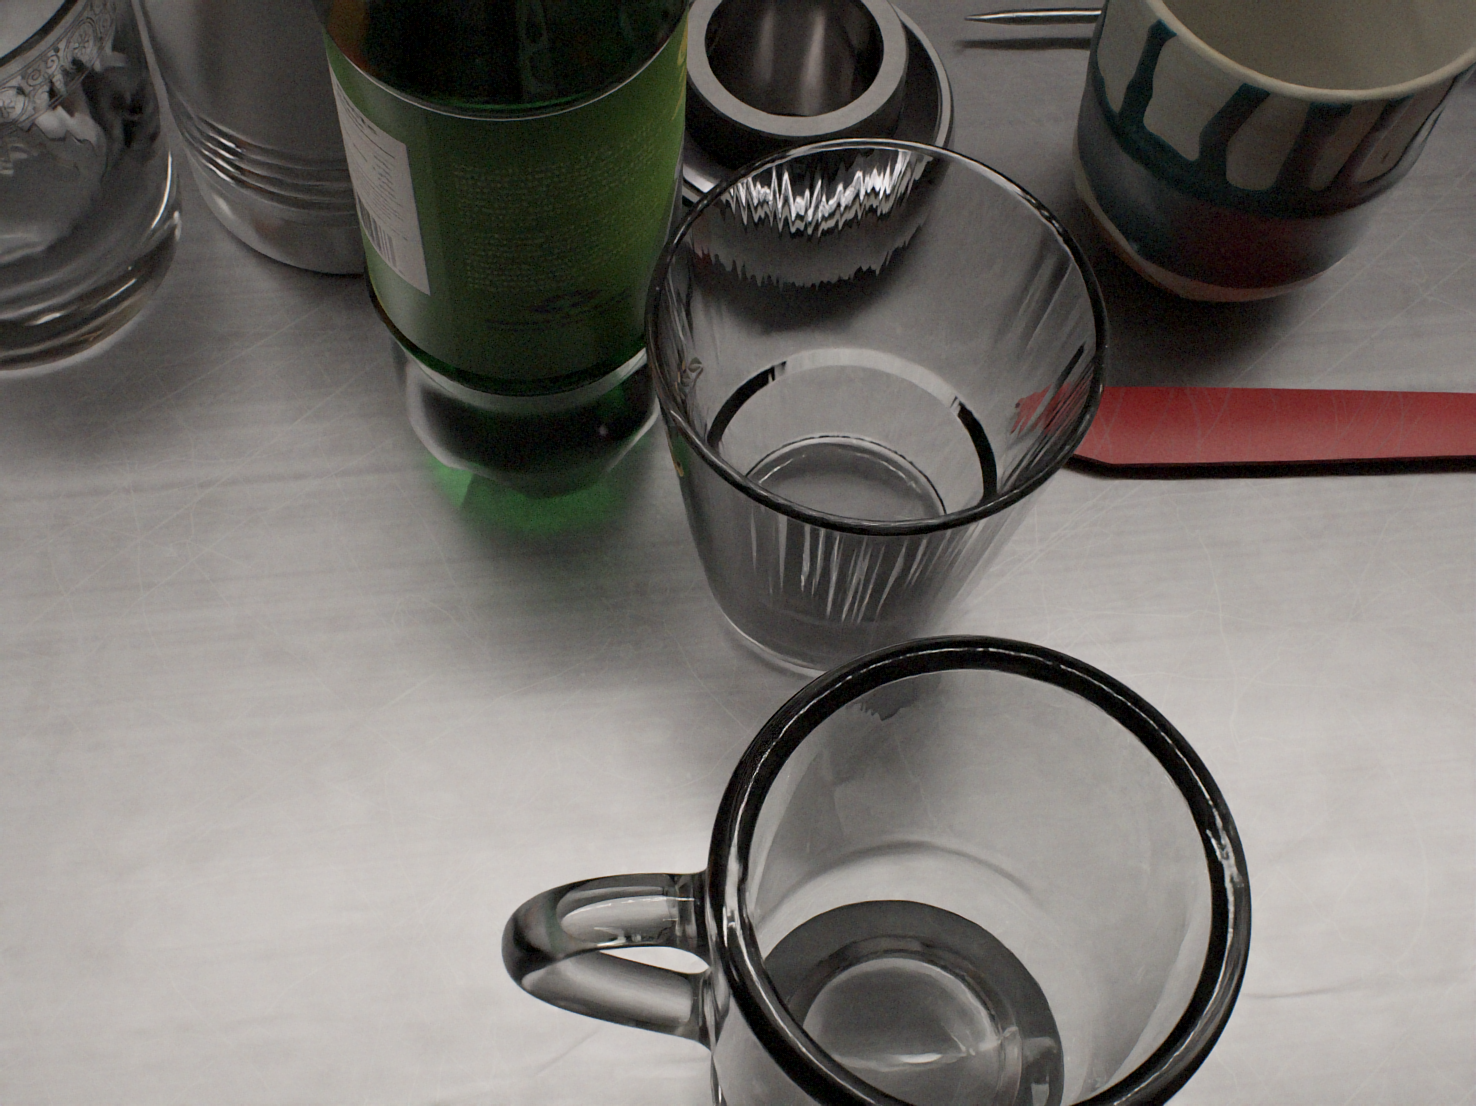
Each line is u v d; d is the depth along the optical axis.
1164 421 0.492
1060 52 0.545
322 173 0.468
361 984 0.434
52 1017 0.429
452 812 0.451
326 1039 0.429
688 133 0.485
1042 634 0.475
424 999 0.433
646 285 0.412
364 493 0.482
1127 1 0.435
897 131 0.488
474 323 0.403
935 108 0.492
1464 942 0.448
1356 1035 0.439
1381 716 0.470
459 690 0.463
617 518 0.482
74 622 0.466
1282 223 0.458
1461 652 0.477
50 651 0.463
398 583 0.473
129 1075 0.424
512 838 0.449
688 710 0.463
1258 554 0.486
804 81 0.518
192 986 0.432
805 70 0.514
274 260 0.508
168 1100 0.423
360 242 0.492
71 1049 0.426
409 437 0.489
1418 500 0.493
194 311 0.501
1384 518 0.491
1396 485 0.495
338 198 0.476
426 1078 0.427
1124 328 0.510
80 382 0.491
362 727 0.458
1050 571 0.481
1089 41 0.547
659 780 0.456
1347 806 0.460
